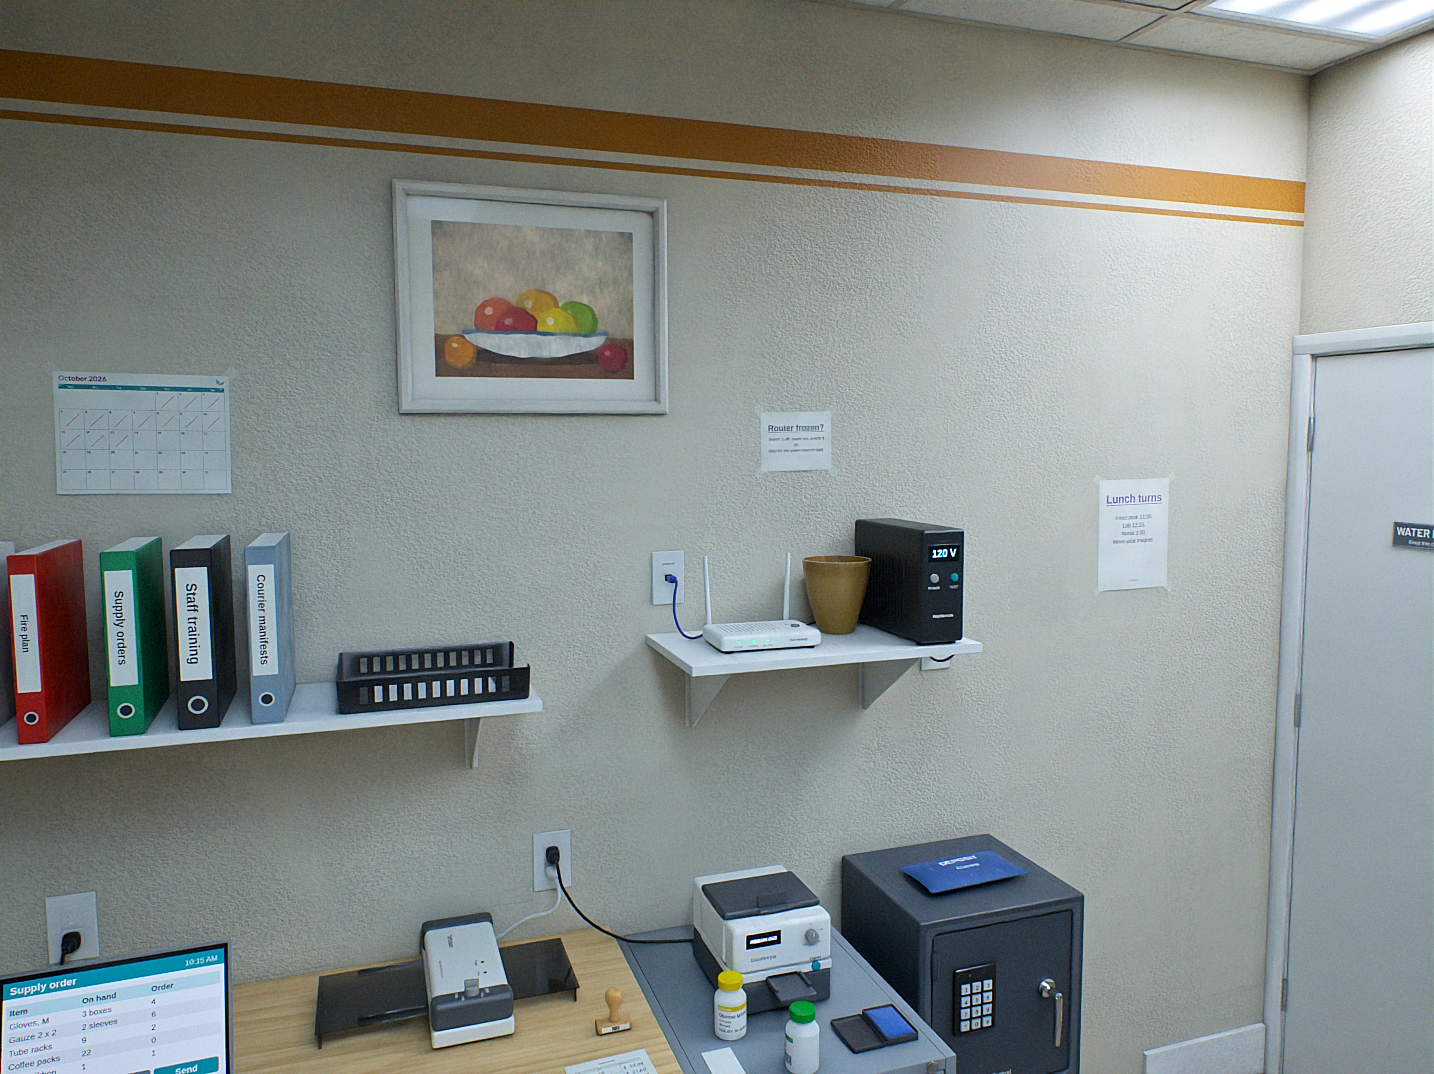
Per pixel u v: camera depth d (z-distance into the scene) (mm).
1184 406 2624
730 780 2292
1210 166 2589
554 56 2038
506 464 2073
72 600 1748
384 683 1768
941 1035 2090
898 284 2329
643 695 2209
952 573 2060
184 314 1861
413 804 2067
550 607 2126
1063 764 2591
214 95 1848
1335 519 2639
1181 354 2607
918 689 2433
